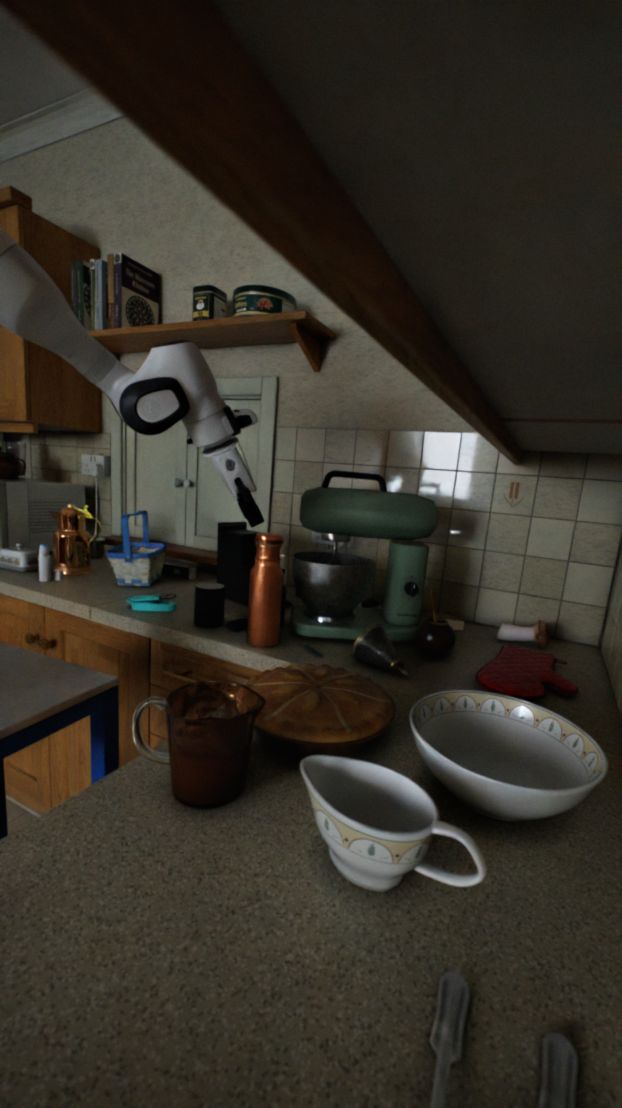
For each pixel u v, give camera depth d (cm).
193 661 114.9
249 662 101.2
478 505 133.7
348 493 110.3
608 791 61.8
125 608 123.6
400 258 27.0
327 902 41.9
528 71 14.6
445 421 135.4
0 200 157.3
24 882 41.3
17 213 157.7
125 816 50.2
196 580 162.6
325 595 109.3
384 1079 29.7
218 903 40.9
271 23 13.7
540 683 90.2
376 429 145.0
